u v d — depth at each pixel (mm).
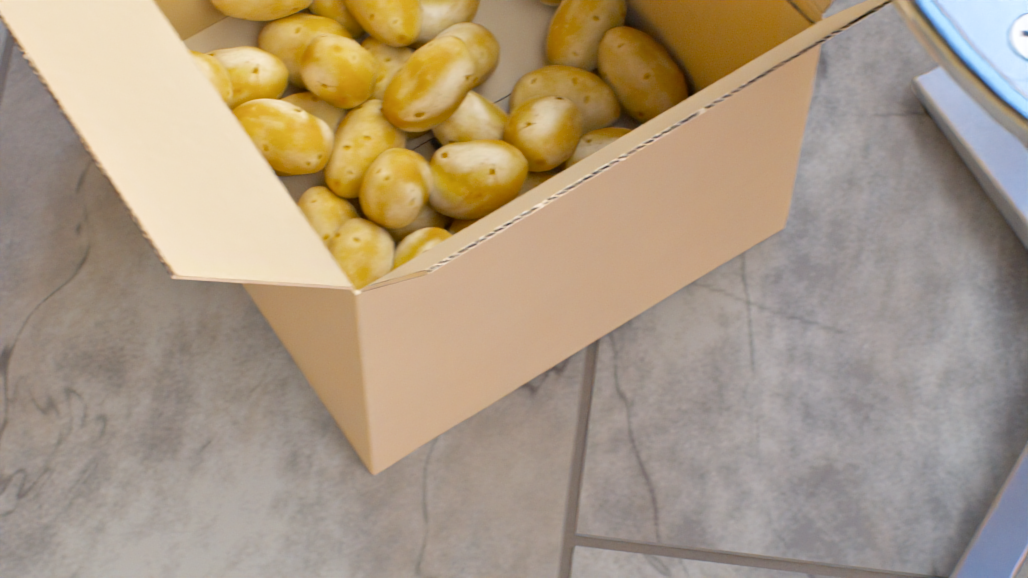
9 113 2302
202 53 2218
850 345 2216
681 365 2208
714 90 1863
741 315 2227
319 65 2174
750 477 2167
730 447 2178
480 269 1977
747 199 2166
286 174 2249
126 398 2192
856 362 2210
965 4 1493
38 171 2279
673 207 2092
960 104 2272
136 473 2165
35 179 2276
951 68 1482
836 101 2313
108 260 2244
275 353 2210
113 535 2143
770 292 2236
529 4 2344
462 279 1972
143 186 1784
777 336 2219
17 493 2157
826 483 2165
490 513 2152
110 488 2159
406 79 2172
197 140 1882
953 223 2264
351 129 2201
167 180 1812
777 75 2014
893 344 2217
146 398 2192
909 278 2242
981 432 2185
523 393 2196
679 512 2154
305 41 2259
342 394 2107
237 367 2204
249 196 1878
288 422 2184
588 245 2055
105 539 2141
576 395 2196
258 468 2167
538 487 2162
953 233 2260
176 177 1824
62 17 1871
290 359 2208
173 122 1876
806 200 2272
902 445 2179
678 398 2195
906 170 2285
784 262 2248
